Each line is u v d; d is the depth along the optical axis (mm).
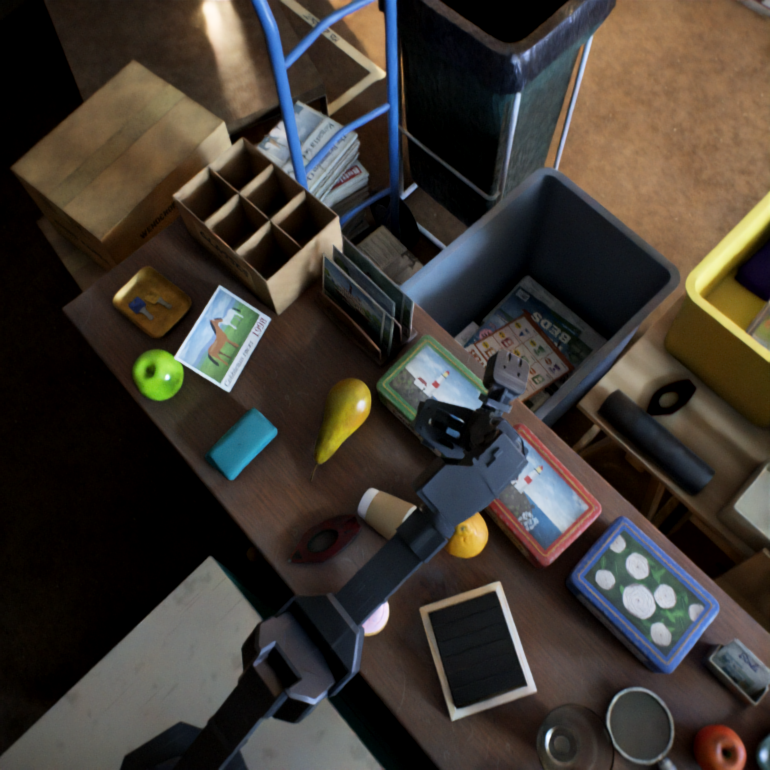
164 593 1819
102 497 1924
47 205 1423
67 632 1792
